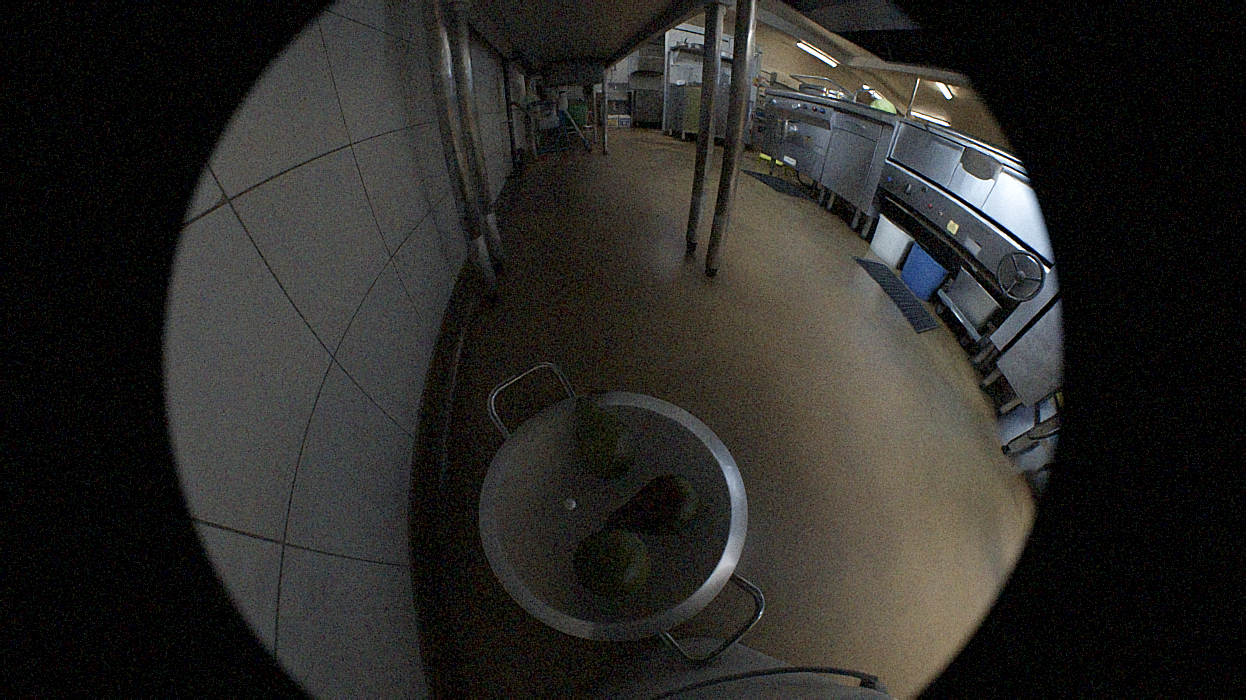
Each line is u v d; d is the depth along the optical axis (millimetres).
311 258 147
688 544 246
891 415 440
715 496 271
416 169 345
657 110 3750
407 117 260
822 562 282
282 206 91
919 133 423
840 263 893
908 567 207
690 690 102
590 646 239
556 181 1352
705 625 253
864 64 1534
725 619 255
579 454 270
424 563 252
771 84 3418
